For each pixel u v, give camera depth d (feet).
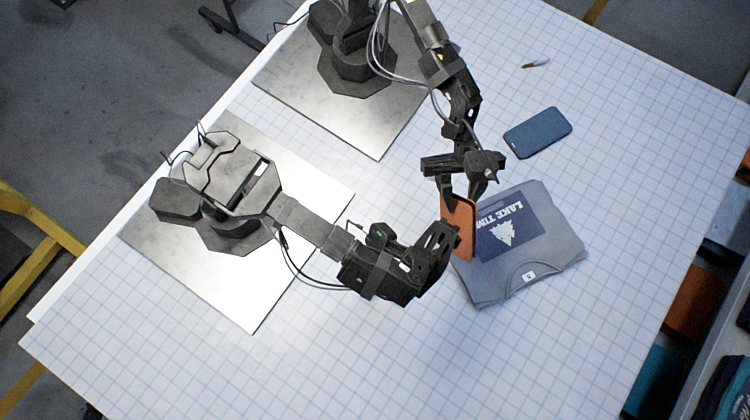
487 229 3.353
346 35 3.367
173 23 7.470
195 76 7.170
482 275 3.253
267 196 2.061
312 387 3.110
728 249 5.517
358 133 3.635
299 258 3.331
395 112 3.691
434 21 2.415
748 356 3.976
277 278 3.288
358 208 3.495
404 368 3.144
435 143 3.657
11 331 6.016
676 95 3.776
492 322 3.235
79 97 7.061
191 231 3.396
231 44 7.347
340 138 3.642
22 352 5.936
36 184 6.632
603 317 3.243
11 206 5.734
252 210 2.040
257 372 3.140
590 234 3.426
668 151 3.626
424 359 3.161
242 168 2.064
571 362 3.153
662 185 3.541
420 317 3.247
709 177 3.559
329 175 3.578
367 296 2.136
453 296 3.290
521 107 3.752
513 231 3.351
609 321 3.235
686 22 7.426
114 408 3.078
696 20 7.435
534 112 3.737
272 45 3.955
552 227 3.338
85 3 7.589
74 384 3.125
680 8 7.508
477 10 4.044
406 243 3.410
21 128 6.903
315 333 3.216
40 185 6.627
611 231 3.432
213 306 3.232
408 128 3.699
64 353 3.186
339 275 2.139
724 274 5.743
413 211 3.486
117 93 7.081
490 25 3.996
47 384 5.818
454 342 3.194
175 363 3.161
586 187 3.539
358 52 3.548
